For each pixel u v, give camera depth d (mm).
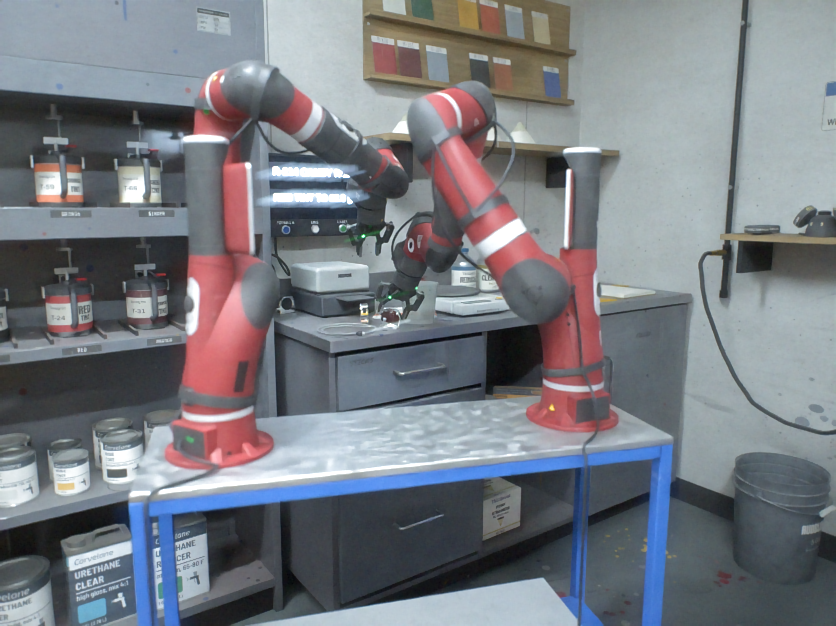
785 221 2400
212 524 2269
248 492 1158
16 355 1562
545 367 1487
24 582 1688
